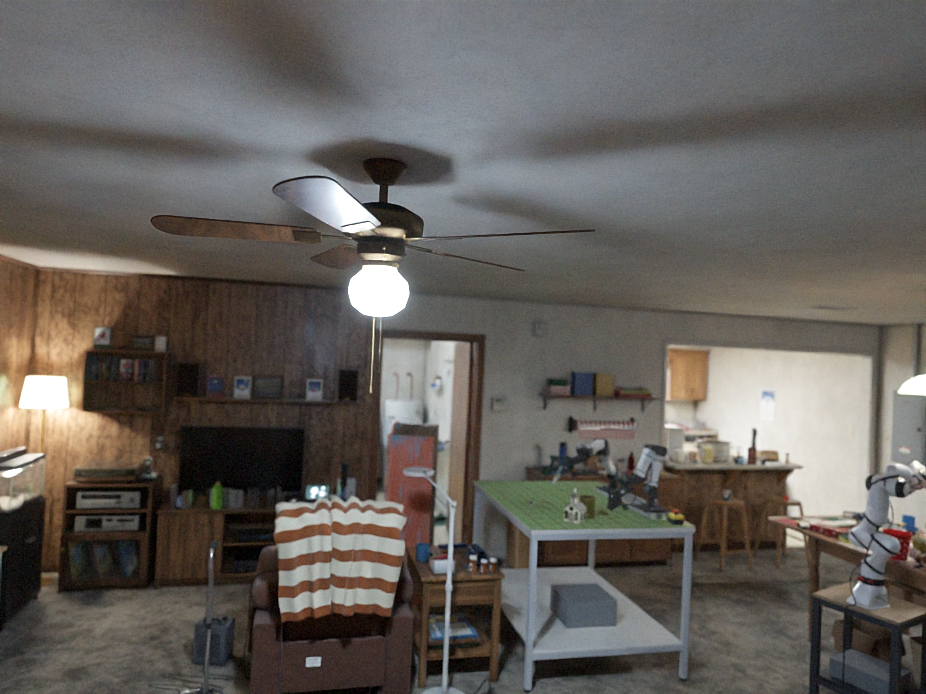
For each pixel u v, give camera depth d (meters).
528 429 6.003
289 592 3.032
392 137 1.693
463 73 1.294
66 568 4.627
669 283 4.358
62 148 1.918
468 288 5.232
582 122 1.528
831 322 6.846
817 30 1.070
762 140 1.591
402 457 4.656
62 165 2.104
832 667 3.566
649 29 1.092
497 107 1.461
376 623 3.268
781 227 2.531
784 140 1.584
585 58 1.207
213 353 5.331
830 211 2.248
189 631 4.100
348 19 1.104
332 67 1.293
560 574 4.866
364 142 1.743
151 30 1.173
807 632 4.526
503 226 2.754
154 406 5.218
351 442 5.599
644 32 1.103
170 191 2.395
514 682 3.640
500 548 5.926
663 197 2.167
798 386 8.128
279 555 3.054
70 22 1.156
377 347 5.655
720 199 2.158
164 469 5.231
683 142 1.631
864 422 7.010
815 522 4.513
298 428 5.235
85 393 4.951
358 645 3.224
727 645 4.255
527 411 6.002
